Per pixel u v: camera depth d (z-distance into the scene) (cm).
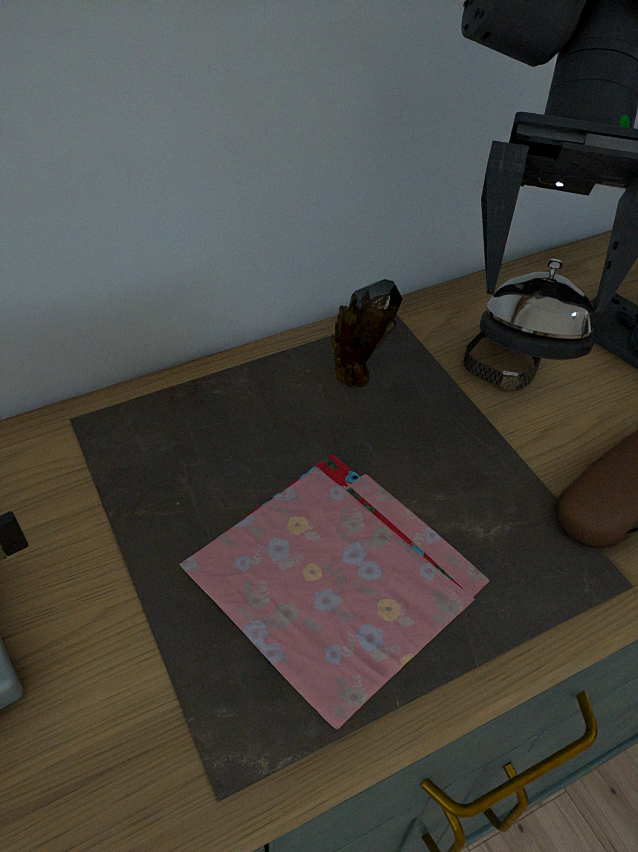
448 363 74.5
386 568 58.1
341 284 78.5
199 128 59.0
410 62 63.7
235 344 77.4
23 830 45.8
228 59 56.2
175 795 47.4
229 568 57.7
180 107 57.1
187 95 56.7
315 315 80.0
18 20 48.1
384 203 73.5
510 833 117.2
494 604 56.8
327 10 57.2
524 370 74.2
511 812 74.0
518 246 87.8
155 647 53.8
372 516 61.2
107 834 45.8
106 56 52.1
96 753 48.9
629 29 50.0
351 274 78.2
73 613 55.4
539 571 58.8
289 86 60.1
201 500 62.3
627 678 69.9
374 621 55.1
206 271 69.1
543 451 67.3
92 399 69.7
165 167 60.0
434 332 77.5
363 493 63.0
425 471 65.1
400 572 57.9
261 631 54.1
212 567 57.8
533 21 49.1
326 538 59.7
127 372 73.2
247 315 75.3
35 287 62.0
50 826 46.0
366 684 51.8
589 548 60.4
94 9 49.7
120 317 68.2
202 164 61.3
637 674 71.0
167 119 57.3
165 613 55.4
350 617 55.2
